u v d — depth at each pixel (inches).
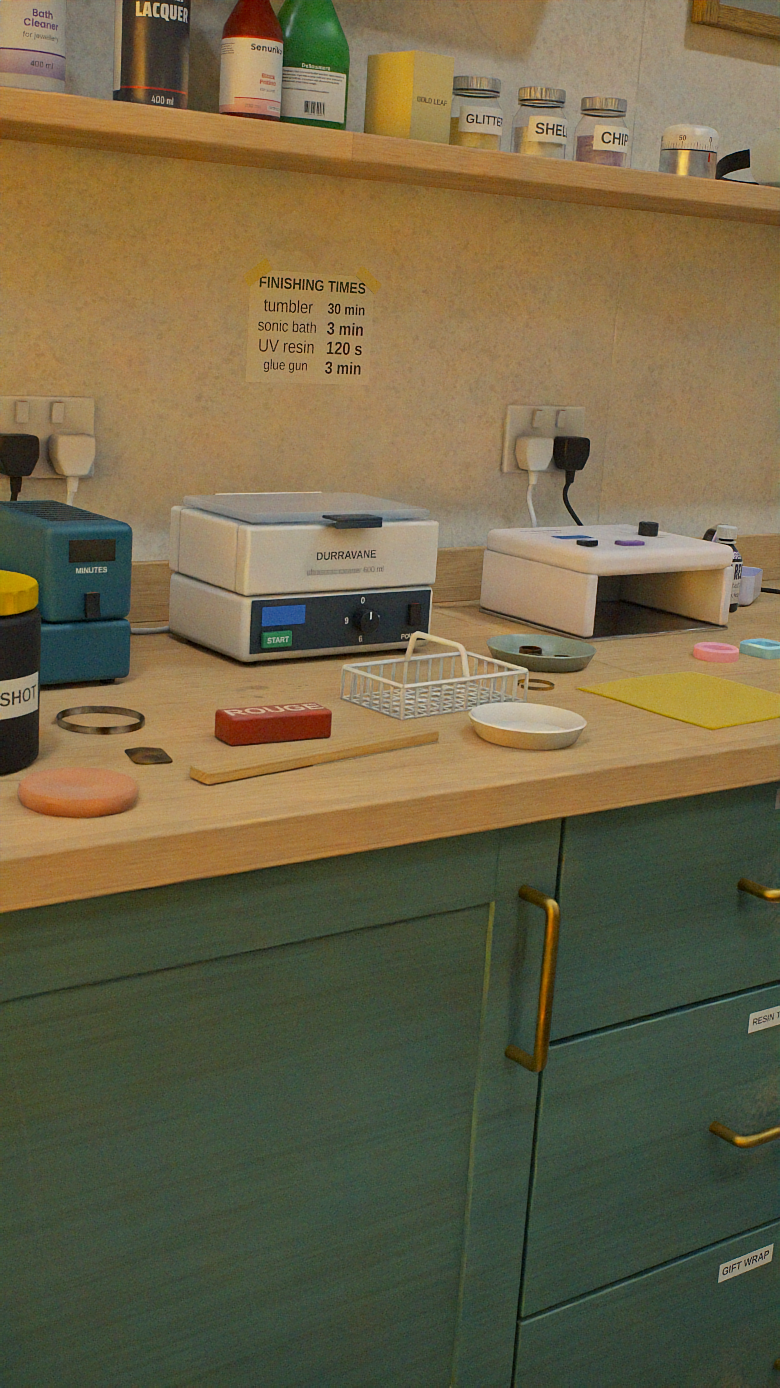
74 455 61.24
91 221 61.04
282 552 58.18
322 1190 47.51
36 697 44.97
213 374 65.33
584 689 58.44
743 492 84.21
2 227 59.17
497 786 46.61
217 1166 45.11
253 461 67.24
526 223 72.57
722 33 76.69
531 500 75.00
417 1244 50.22
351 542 59.79
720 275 79.97
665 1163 55.92
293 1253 47.40
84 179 60.54
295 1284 47.70
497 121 64.86
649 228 76.72
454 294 71.18
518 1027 50.40
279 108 59.42
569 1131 52.77
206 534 59.45
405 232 69.05
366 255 68.20
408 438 71.44
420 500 72.54
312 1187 47.27
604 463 78.30
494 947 49.07
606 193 66.08
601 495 78.64
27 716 44.61
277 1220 46.78
